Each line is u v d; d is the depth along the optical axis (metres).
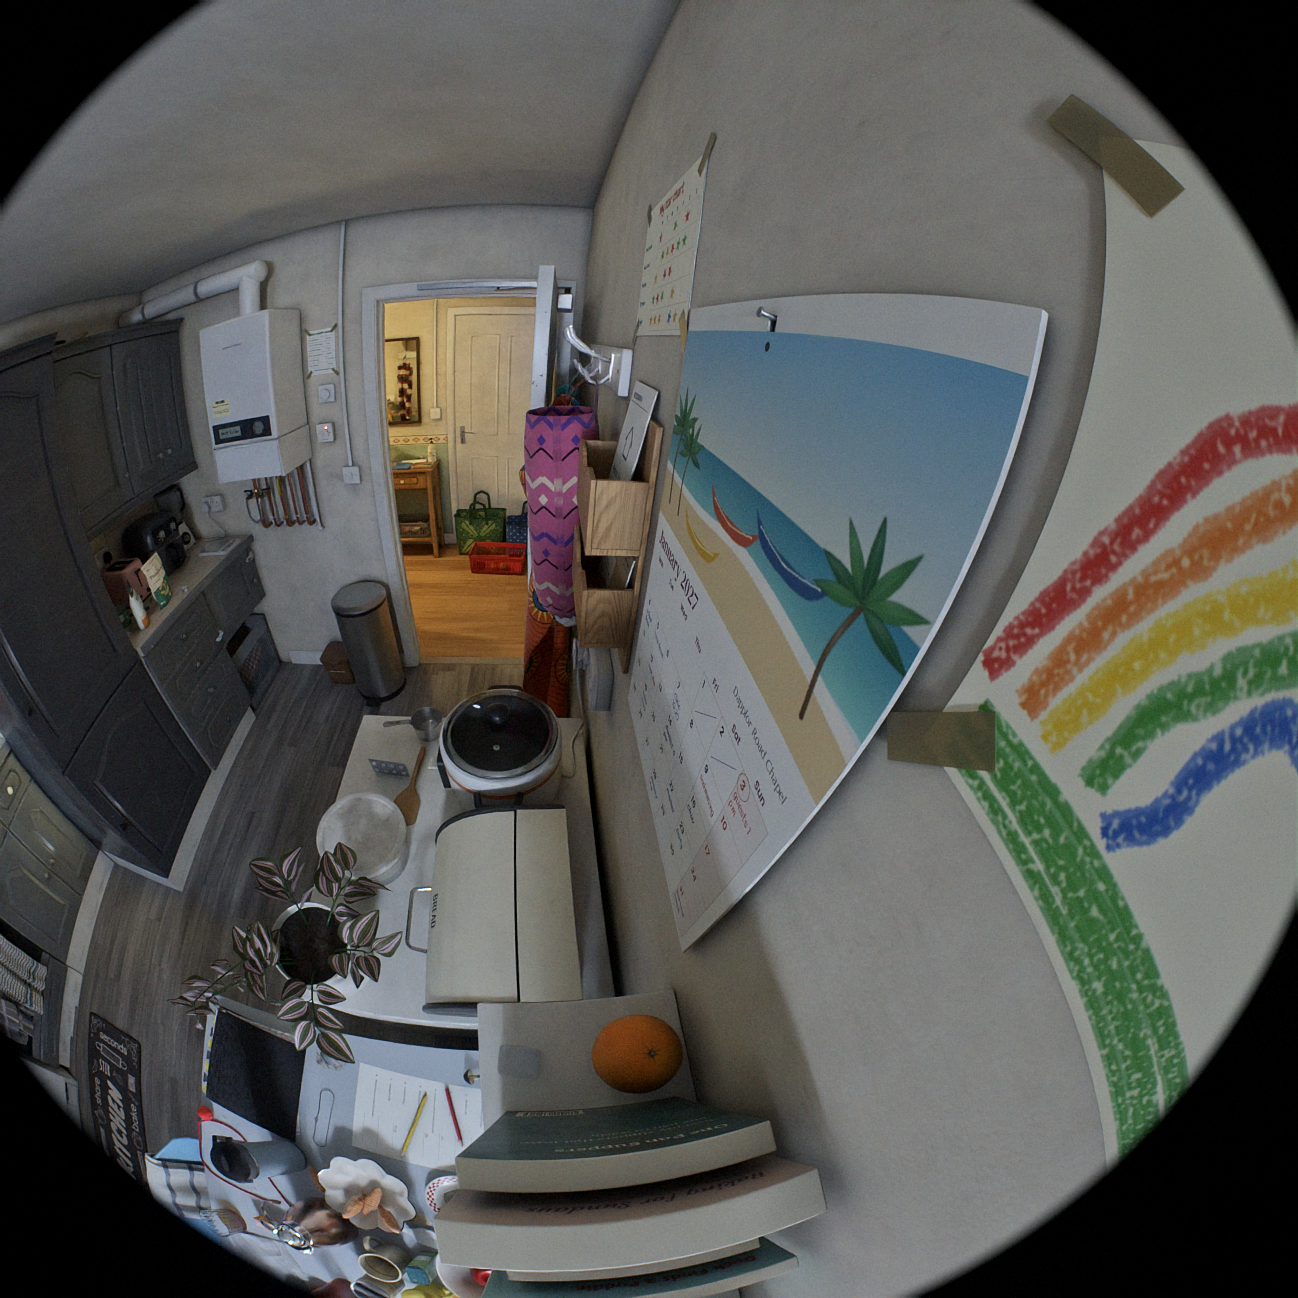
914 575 0.111
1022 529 0.078
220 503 1.684
